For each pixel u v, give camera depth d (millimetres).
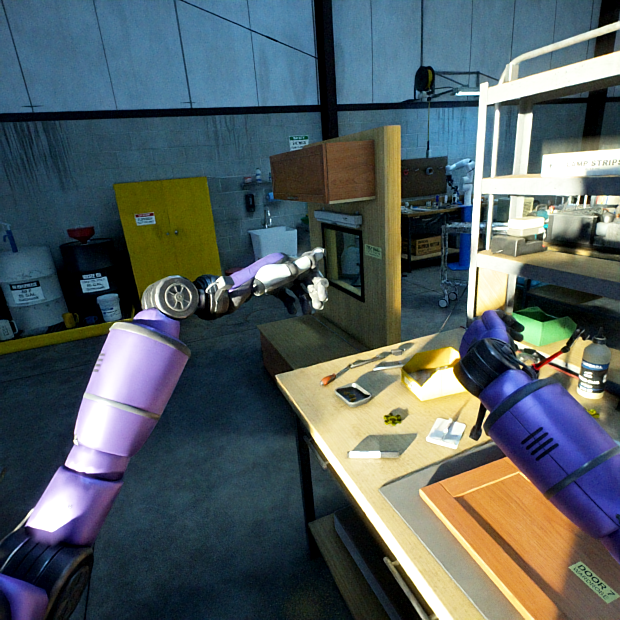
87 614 1618
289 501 2090
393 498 920
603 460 533
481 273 1770
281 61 5545
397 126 2186
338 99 5994
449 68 6499
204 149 5357
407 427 1171
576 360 1421
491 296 1833
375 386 1403
